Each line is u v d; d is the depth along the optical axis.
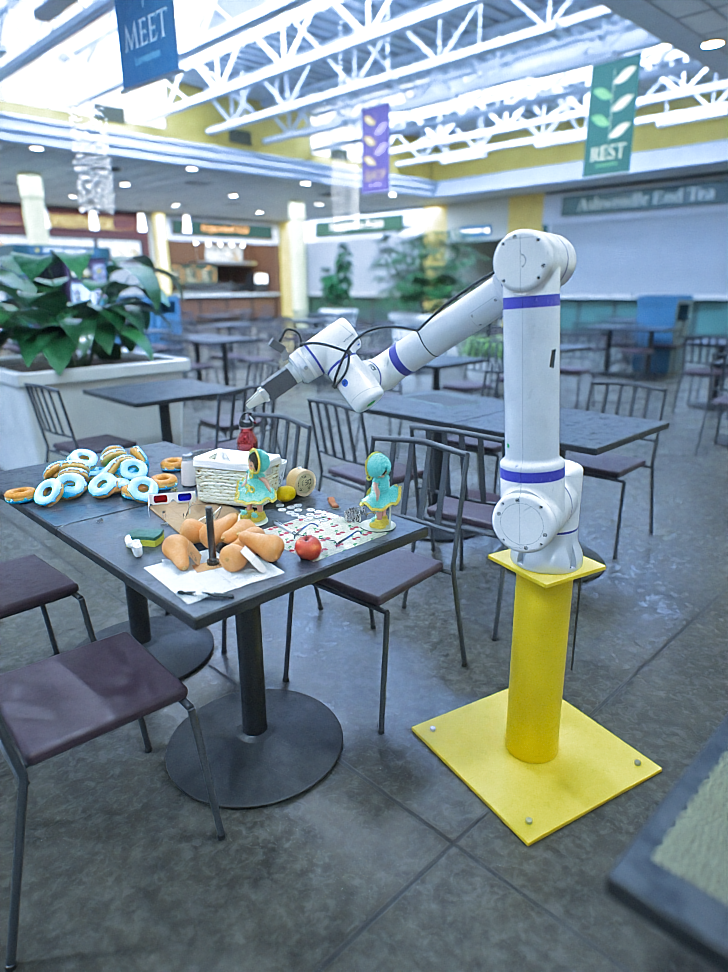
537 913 1.526
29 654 2.607
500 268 1.473
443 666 2.504
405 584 2.159
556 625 1.844
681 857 0.791
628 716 2.212
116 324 4.572
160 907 1.547
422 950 1.444
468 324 1.732
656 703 2.279
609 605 2.969
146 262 5.456
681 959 1.424
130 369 4.719
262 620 2.855
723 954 0.685
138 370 4.763
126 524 1.901
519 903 1.551
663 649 2.613
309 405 3.369
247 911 1.535
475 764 1.977
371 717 2.213
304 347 1.810
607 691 2.347
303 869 1.643
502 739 2.084
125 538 1.675
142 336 4.926
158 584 1.519
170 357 5.142
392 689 2.365
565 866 1.648
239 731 2.064
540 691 1.903
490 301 1.679
